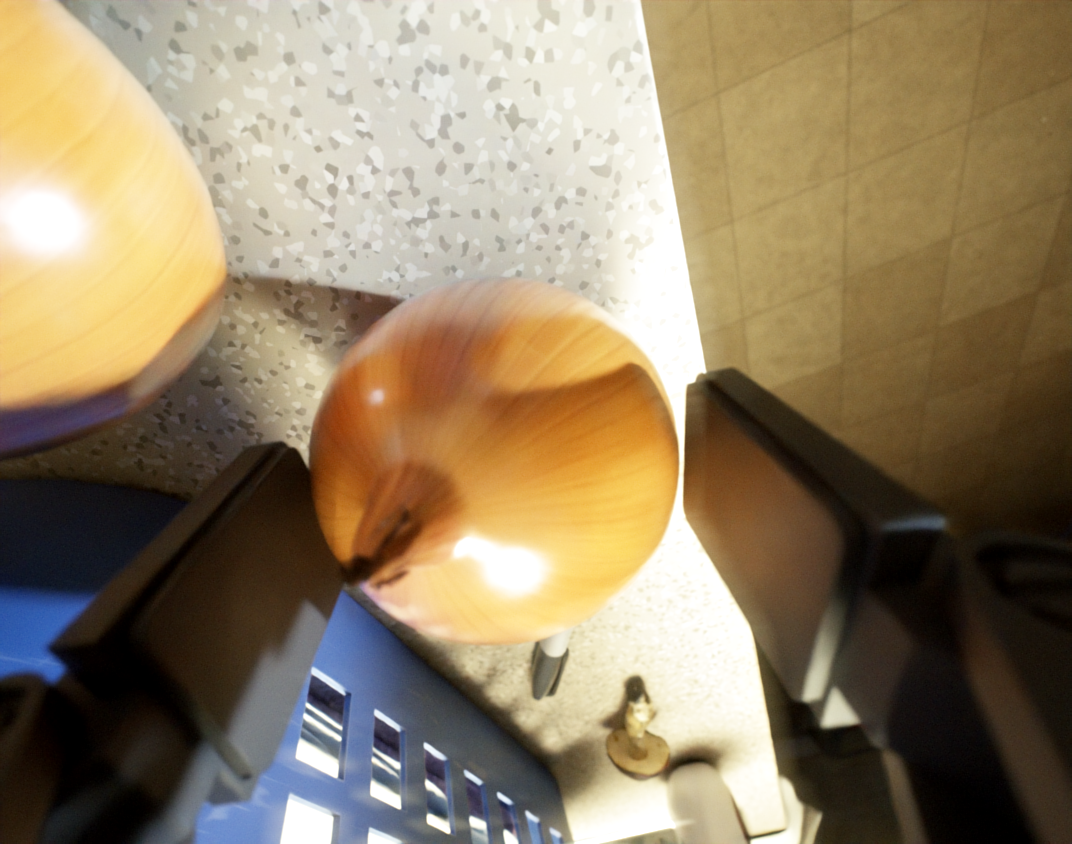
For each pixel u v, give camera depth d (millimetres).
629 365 71
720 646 227
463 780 186
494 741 234
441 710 198
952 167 952
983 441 1415
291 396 128
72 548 111
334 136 95
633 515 67
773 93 851
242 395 127
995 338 1202
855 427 1338
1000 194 992
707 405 65
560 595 66
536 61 90
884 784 2387
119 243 57
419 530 54
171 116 91
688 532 175
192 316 73
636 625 209
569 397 62
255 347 119
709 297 1070
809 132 893
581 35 89
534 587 64
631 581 77
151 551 50
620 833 388
